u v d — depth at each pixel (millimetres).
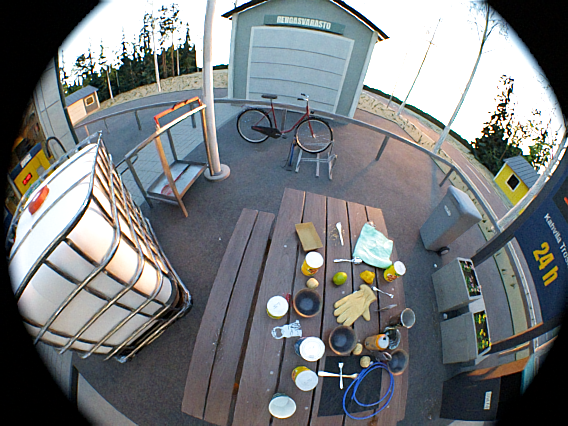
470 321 840
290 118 4228
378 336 507
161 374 677
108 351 438
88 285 316
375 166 3134
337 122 4726
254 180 2237
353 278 775
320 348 465
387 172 3083
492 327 1047
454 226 1435
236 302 872
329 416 345
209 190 1998
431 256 1841
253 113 4205
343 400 392
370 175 2842
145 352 744
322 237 908
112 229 449
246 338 1064
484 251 1232
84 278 296
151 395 509
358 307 654
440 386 718
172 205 1750
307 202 1065
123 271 486
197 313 1104
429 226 1872
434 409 539
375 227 985
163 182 1682
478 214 1234
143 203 1683
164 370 710
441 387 705
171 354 821
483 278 1666
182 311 993
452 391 558
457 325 975
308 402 389
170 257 1353
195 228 1615
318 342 479
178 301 1046
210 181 2109
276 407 351
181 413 502
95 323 354
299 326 598
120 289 485
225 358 652
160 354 787
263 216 1312
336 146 3393
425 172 3706
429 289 1510
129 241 557
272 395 398
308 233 904
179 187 1666
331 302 684
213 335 721
